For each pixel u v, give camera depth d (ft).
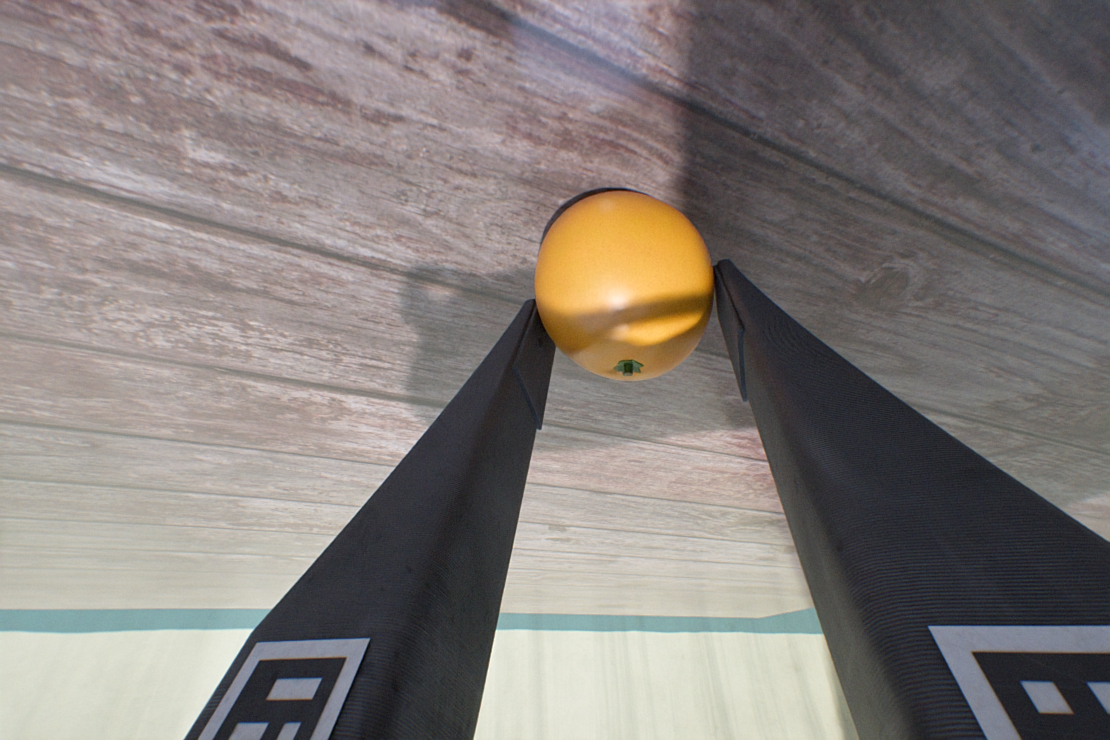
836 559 0.179
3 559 1.341
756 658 4.180
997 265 0.534
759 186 0.438
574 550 1.525
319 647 0.195
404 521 0.244
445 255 0.493
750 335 0.307
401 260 0.496
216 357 0.621
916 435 0.203
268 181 0.416
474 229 0.467
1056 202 0.468
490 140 0.392
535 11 0.320
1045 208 0.473
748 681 4.033
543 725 3.237
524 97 0.365
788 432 0.234
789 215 0.466
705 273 0.376
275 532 1.255
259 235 0.463
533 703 3.280
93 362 0.622
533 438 0.383
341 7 0.315
